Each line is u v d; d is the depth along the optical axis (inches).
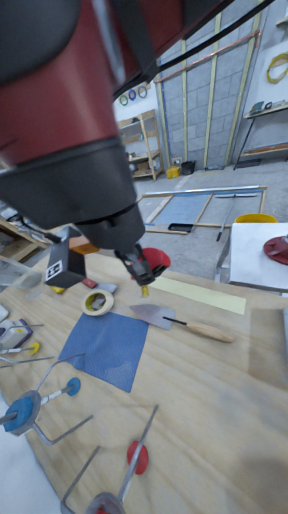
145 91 91.99
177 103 89.02
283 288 17.77
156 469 9.28
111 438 10.73
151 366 13.13
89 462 9.31
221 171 106.22
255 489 7.99
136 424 10.88
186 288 17.62
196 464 9.02
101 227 4.78
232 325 13.68
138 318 16.62
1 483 9.24
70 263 5.27
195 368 12.22
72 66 2.15
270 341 12.15
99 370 13.99
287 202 63.77
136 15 3.78
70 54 2.07
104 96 2.71
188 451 9.43
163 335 14.67
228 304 15.05
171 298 17.26
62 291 22.93
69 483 9.81
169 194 98.65
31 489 9.51
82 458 10.42
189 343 13.59
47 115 2.36
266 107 74.39
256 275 19.82
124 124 101.52
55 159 2.89
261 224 26.19
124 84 5.37
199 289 17.08
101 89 2.61
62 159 2.91
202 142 102.14
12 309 23.27
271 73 70.47
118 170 3.65
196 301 16.20
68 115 2.46
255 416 9.69
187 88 81.91
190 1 3.76
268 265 20.36
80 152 2.91
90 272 24.51
